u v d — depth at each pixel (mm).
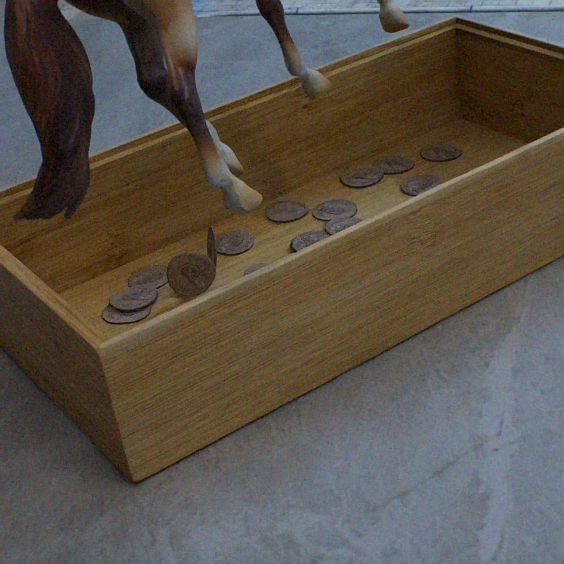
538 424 427
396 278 466
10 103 785
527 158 484
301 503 407
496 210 485
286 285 432
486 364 463
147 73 394
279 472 423
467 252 485
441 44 627
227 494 416
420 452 423
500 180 480
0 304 485
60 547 404
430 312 486
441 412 441
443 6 3387
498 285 505
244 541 395
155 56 399
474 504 396
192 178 565
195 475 428
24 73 353
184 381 421
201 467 431
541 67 586
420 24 814
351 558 381
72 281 548
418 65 623
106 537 405
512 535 381
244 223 582
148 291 531
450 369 463
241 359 433
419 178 597
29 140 724
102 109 753
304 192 602
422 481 409
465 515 392
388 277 463
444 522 390
